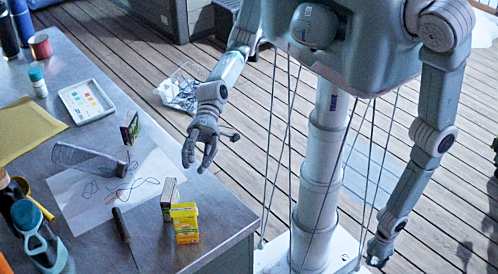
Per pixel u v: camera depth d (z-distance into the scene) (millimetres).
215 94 1126
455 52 793
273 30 1117
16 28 1661
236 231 1036
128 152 1204
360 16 842
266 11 1096
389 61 889
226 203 1103
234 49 1295
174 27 3482
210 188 1142
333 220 1525
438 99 896
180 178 1167
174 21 3438
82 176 1161
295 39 998
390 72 915
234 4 3375
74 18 4021
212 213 1077
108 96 1458
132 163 1207
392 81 943
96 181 1148
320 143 1256
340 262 1720
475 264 1971
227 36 3513
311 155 1310
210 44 3591
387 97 3048
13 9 1604
